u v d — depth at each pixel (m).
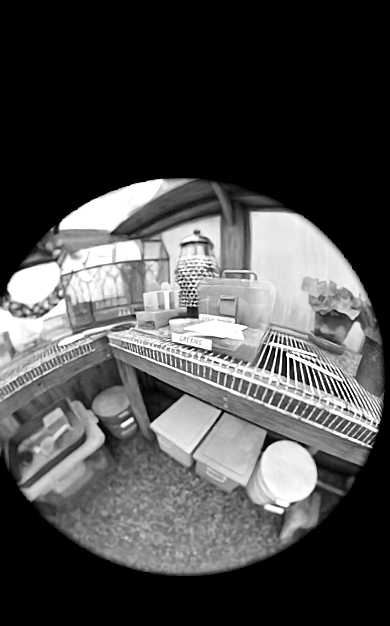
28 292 0.372
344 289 0.216
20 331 0.414
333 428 0.123
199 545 0.360
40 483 0.286
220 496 0.586
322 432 0.137
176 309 0.408
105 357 0.438
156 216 0.436
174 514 0.508
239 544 0.336
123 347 0.369
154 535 0.403
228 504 0.540
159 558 0.295
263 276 0.459
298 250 0.302
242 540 0.354
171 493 0.611
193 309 0.490
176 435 0.653
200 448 0.593
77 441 0.464
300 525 0.276
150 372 0.347
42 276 0.398
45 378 0.281
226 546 0.340
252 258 0.440
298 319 0.455
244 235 0.384
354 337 0.303
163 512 0.517
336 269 0.238
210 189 0.225
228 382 0.214
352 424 0.099
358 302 0.142
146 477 0.689
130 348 0.357
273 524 0.387
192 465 0.761
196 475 0.706
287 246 0.320
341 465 0.467
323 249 0.229
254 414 0.208
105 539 0.334
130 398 0.672
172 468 0.741
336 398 0.130
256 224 0.330
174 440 0.633
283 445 0.528
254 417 0.211
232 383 0.202
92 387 0.964
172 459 0.796
